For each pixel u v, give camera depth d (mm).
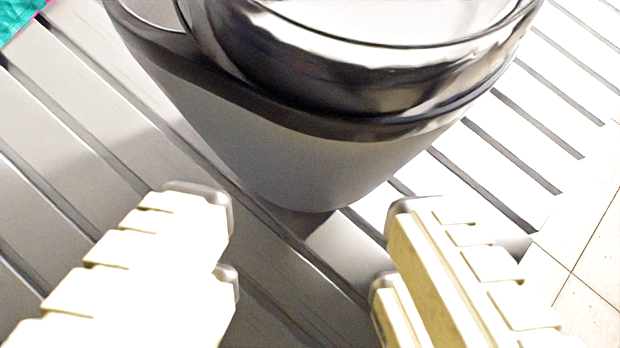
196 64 131
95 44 350
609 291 1166
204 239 86
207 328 100
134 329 66
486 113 382
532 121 393
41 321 64
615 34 437
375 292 117
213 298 108
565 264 1175
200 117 176
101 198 310
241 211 322
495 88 394
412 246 88
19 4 343
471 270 82
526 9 116
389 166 187
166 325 73
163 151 329
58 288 70
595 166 1295
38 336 62
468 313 74
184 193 97
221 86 136
